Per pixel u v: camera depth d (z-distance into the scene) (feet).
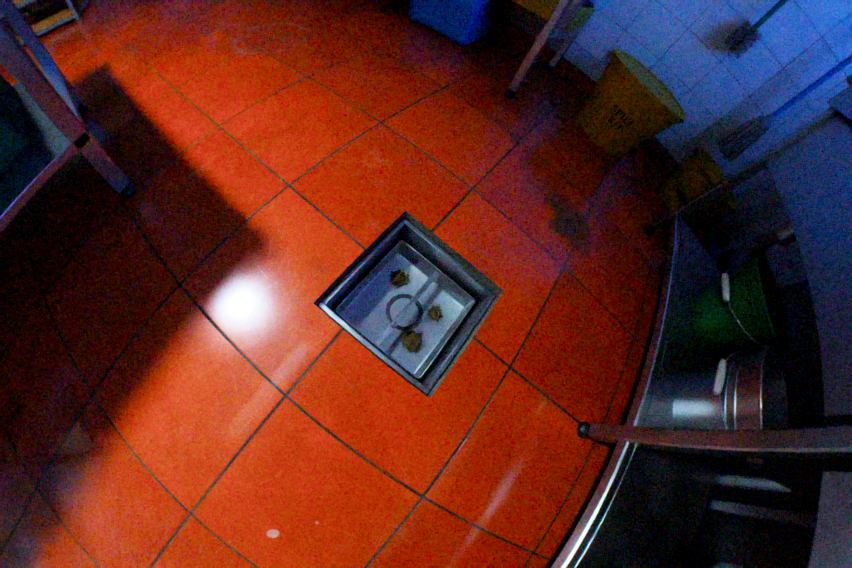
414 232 2.200
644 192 3.334
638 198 3.216
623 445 1.471
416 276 2.520
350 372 1.682
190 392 1.356
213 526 1.124
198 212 1.691
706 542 1.338
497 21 3.600
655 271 2.835
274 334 1.622
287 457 1.417
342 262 1.884
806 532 0.648
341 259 1.888
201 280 1.574
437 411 1.745
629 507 1.318
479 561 1.460
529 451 1.808
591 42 3.068
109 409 1.117
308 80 2.349
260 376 1.522
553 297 2.263
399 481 1.542
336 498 1.412
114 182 1.319
